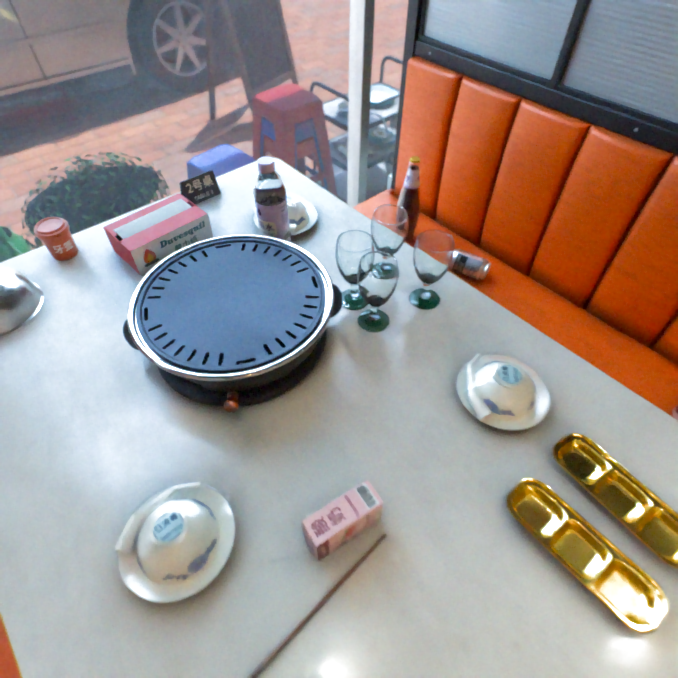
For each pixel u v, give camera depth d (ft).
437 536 2.171
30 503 2.276
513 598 2.010
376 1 15.388
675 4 3.118
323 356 2.849
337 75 11.665
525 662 1.869
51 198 4.970
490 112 4.261
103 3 8.954
